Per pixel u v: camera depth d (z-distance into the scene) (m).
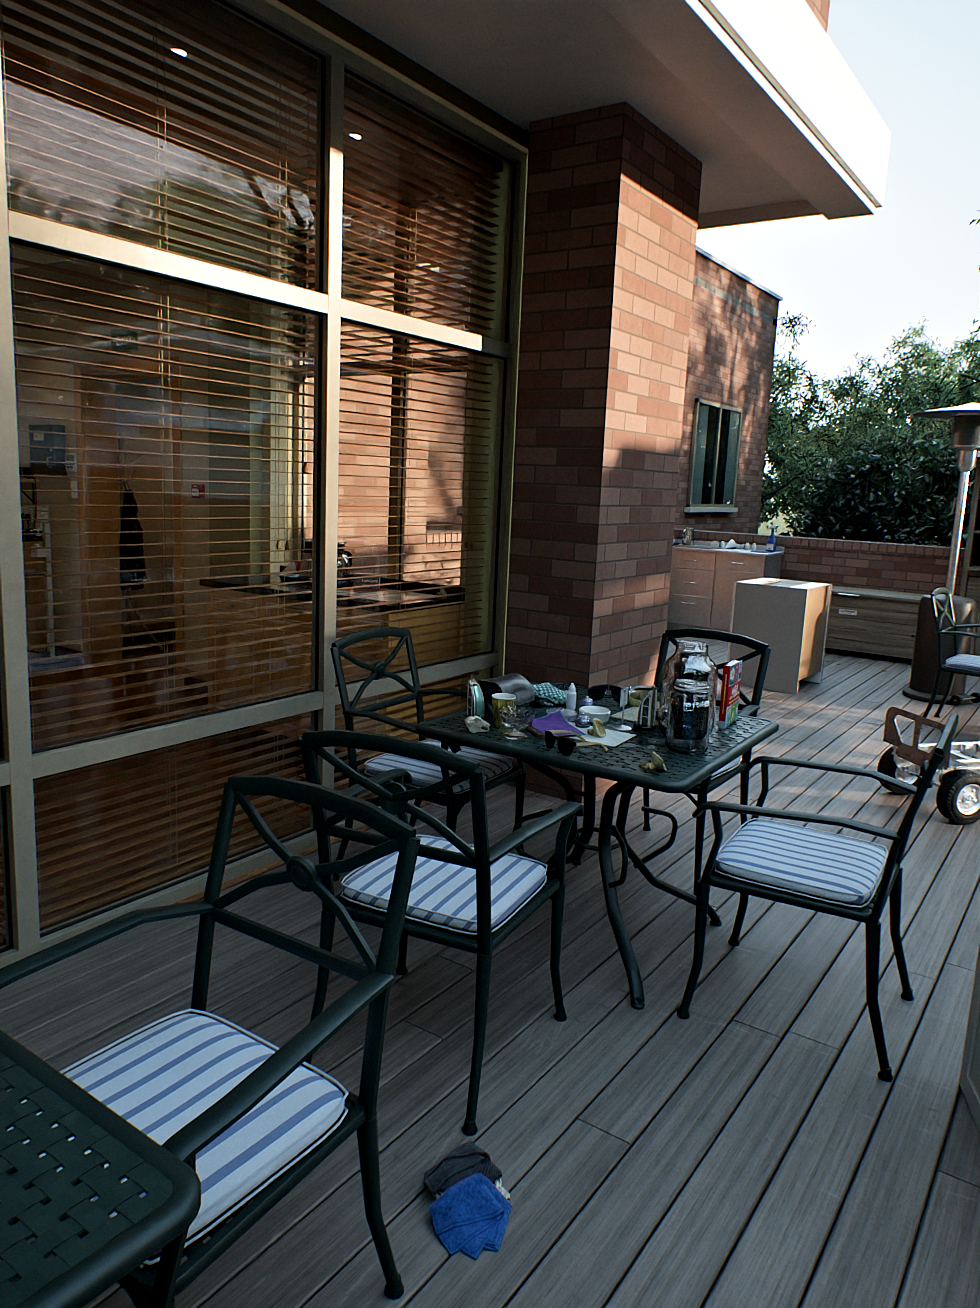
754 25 3.179
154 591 8.046
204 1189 1.322
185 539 6.162
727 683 2.978
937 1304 1.734
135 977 2.731
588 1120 2.198
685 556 9.610
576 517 4.215
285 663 4.876
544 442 4.264
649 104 3.872
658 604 4.809
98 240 2.661
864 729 6.028
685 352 4.667
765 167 4.561
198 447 5.977
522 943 3.032
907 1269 1.847
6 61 2.539
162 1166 1.017
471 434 4.683
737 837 2.770
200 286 2.993
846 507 14.415
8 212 2.447
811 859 2.606
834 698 6.915
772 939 3.131
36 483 7.099
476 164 4.320
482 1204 1.866
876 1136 2.184
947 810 4.278
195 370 5.906
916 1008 2.742
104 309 2.870
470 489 4.536
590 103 3.887
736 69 3.252
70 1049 2.381
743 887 2.528
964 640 6.839
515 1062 2.406
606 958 2.963
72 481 6.806
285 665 4.878
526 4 3.107
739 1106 2.270
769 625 7.061
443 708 4.595
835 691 7.165
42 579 7.167
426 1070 2.357
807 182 4.392
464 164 4.231
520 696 3.059
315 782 2.188
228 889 3.331
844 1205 1.970
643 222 4.120
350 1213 1.890
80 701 5.891
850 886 2.445
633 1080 2.354
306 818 3.946
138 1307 1.230
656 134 4.110
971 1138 2.191
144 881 3.280
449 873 2.412
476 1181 1.885
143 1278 1.224
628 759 2.621
